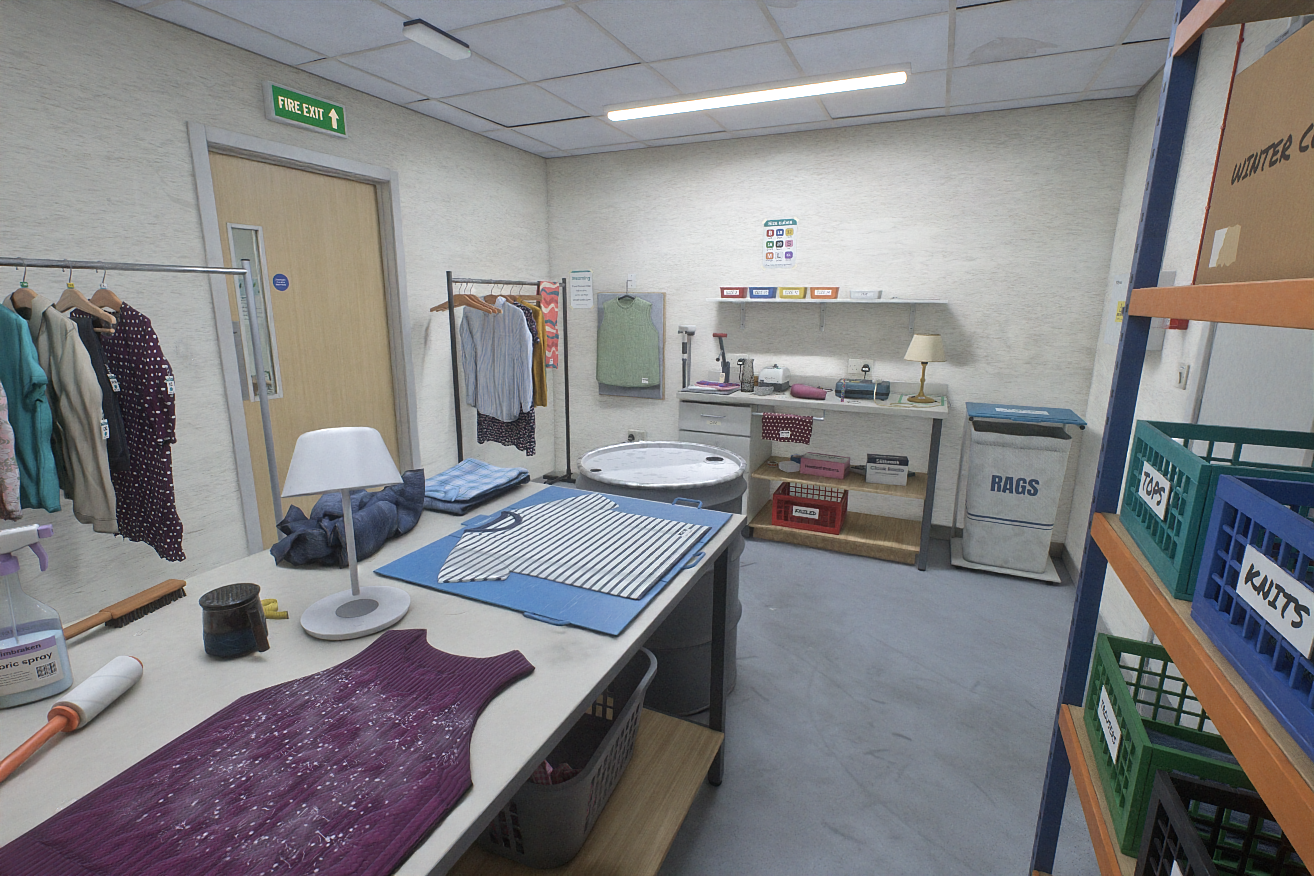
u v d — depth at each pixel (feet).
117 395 6.582
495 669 3.193
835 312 12.508
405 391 11.368
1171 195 3.583
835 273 12.363
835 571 10.953
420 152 11.156
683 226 13.511
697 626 6.948
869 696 7.506
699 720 7.061
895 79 8.666
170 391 6.201
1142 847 2.934
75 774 2.542
